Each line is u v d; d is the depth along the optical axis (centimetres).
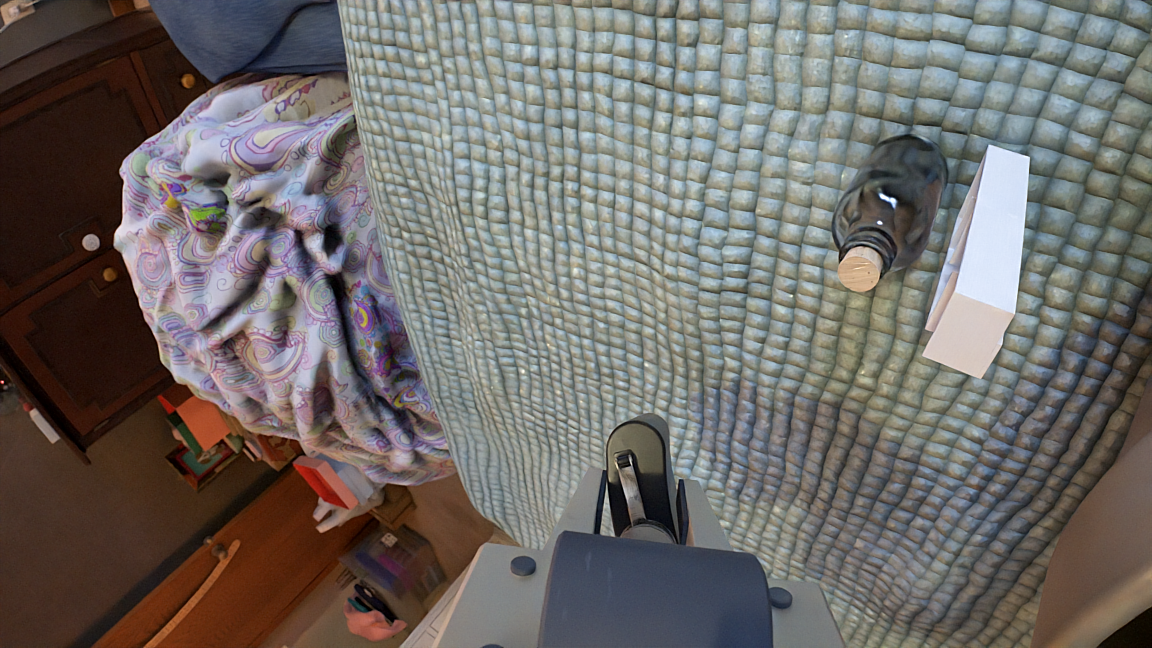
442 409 71.6
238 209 62.6
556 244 45.1
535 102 38.4
